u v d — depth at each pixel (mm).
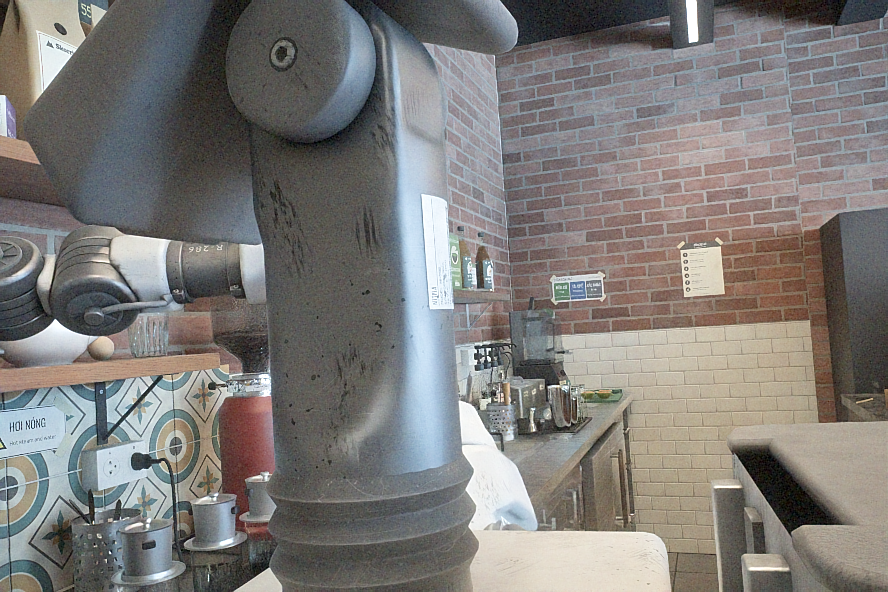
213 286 651
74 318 631
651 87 4082
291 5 205
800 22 3822
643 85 4097
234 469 1500
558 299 4245
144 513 1463
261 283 645
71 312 626
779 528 168
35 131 224
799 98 3818
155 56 210
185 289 648
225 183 265
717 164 3954
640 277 4089
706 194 3972
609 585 262
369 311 212
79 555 1209
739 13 3928
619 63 4148
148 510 1473
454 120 3577
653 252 4064
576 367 4203
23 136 1118
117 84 211
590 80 4203
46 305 636
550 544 316
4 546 1175
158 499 1502
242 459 1495
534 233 4304
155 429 1509
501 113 4386
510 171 4362
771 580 159
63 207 1340
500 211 4269
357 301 213
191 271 643
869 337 3144
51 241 1313
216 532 1069
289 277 223
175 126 231
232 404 1516
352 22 200
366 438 204
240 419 1498
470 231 3677
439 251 222
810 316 3785
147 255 632
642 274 4084
